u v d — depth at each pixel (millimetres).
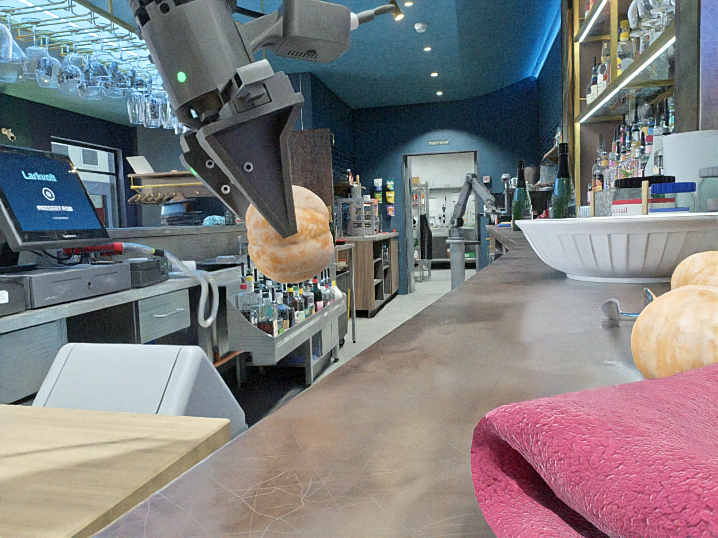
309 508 138
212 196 6484
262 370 4181
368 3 4272
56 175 1613
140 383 1117
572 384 230
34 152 1576
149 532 130
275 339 2322
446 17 4633
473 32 5089
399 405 213
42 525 255
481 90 7522
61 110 7457
